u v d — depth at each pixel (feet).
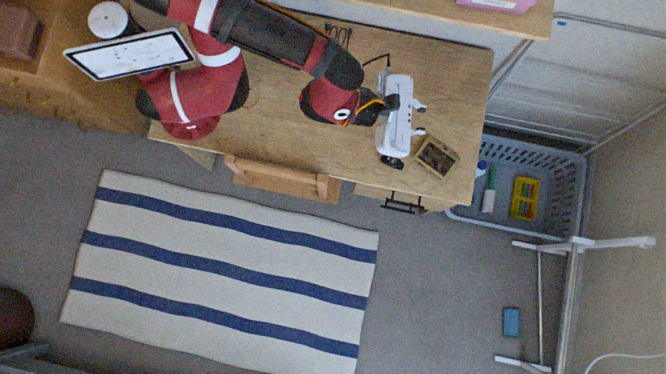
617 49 4.789
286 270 7.206
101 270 7.205
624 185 6.241
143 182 7.441
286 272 7.201
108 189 7.423
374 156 5.047
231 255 7.248
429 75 5.209
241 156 5.052
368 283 7.134
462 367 6.964
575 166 6.822
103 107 6.271
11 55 4.705
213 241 7.285
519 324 7.034
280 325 7.062
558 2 4.265
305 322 7.069
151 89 3.897
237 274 7.197
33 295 7.160
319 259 7.233
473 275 7.201
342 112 3.311
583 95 5.955
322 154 5.052
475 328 7.062
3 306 6.513
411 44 5.274
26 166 7.519
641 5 4.053
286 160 5.042
